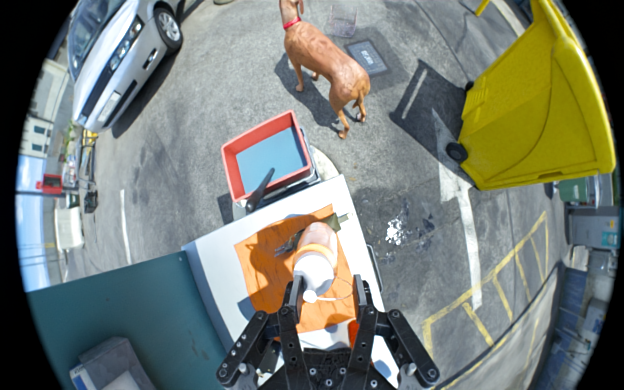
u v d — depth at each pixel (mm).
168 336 251
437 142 1268
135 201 1465
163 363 202
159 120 1449
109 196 1530
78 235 1493
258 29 1380
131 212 1471
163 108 1448
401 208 1284
